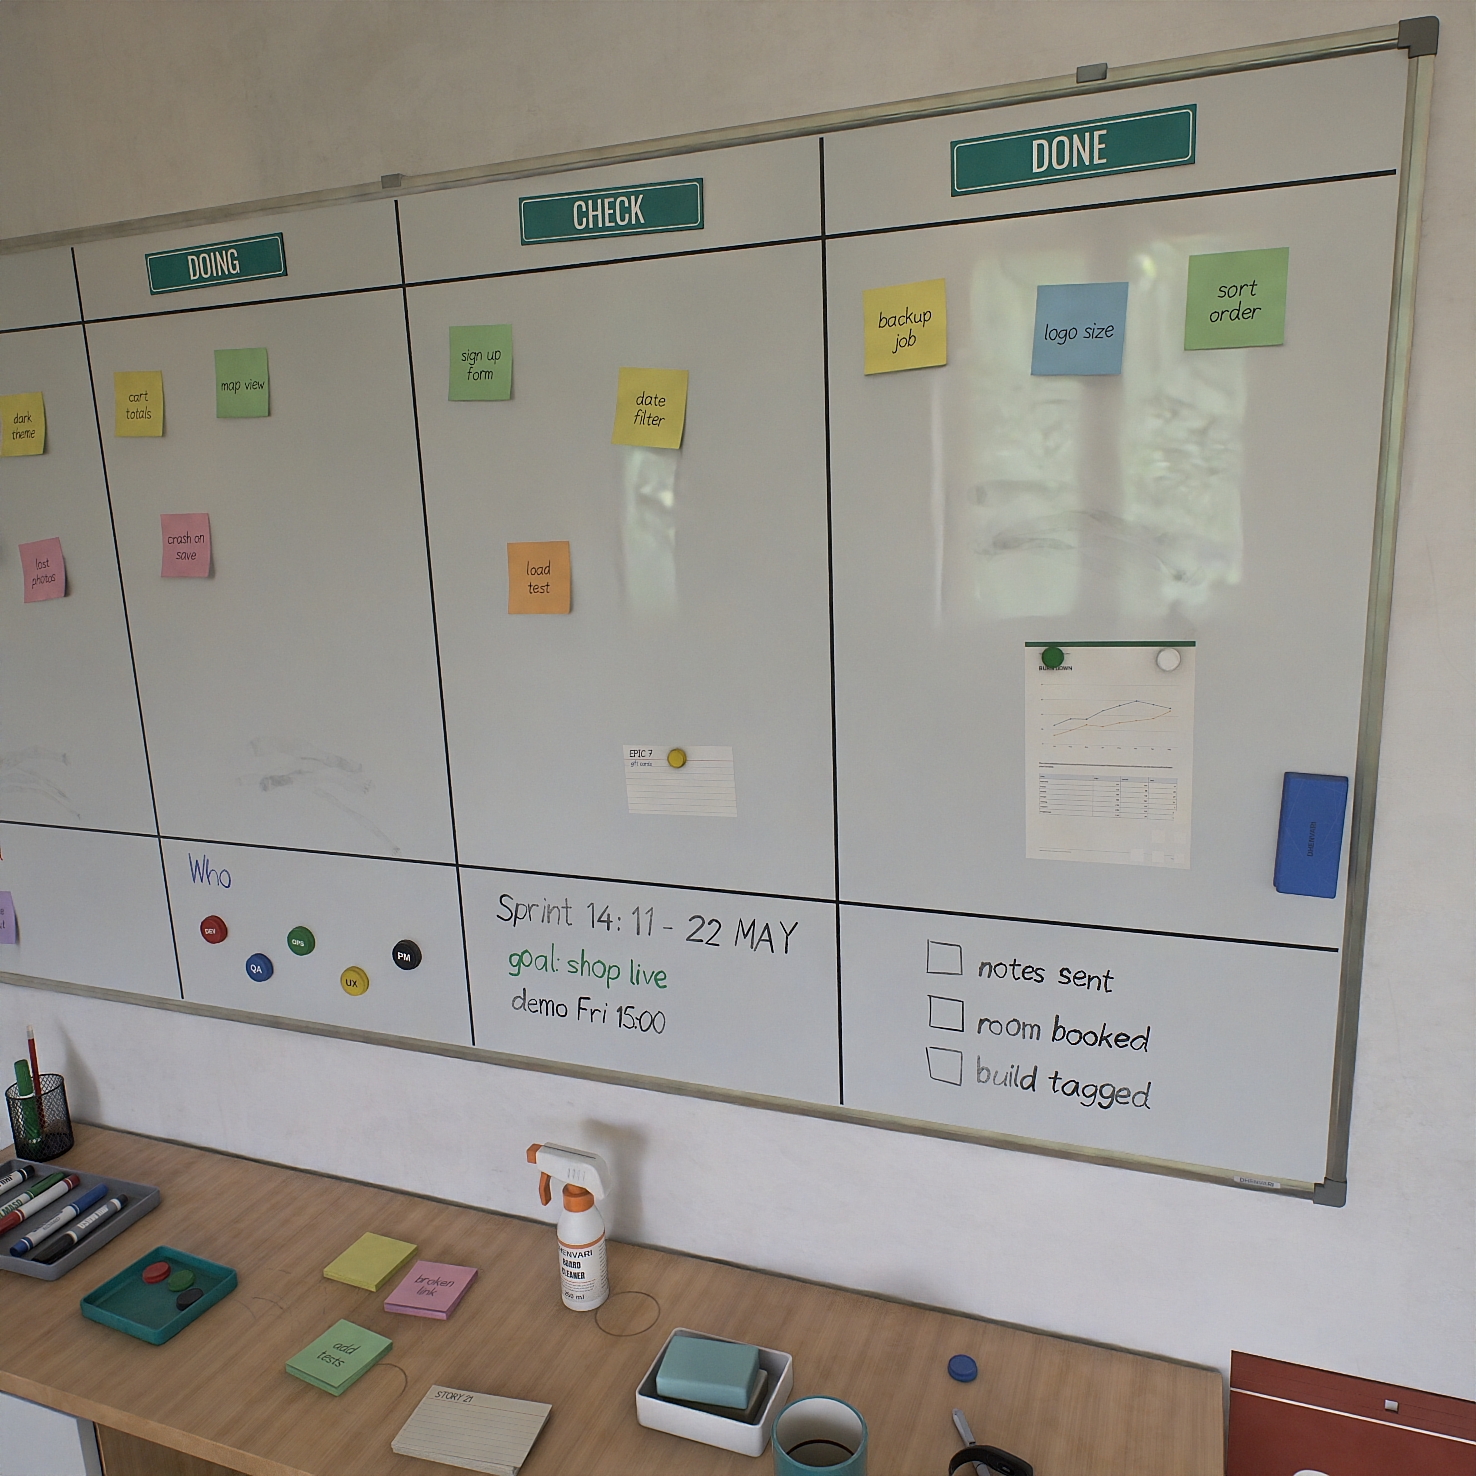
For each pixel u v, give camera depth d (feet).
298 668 4.607
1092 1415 3.696
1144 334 3.280
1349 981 3.428
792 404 3.680
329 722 4.607
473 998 4.638
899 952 3.940
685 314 3.743
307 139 4.153
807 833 3.970
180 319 4.459
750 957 4.149
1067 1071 3.815
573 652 4.148
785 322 3.634
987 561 3.565
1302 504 3.227
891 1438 3.637
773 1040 4.186
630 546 3.983
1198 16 3.115
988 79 3.328
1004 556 3.544
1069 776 3.610
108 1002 5.485
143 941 5.247
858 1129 4.190
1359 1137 3.571
